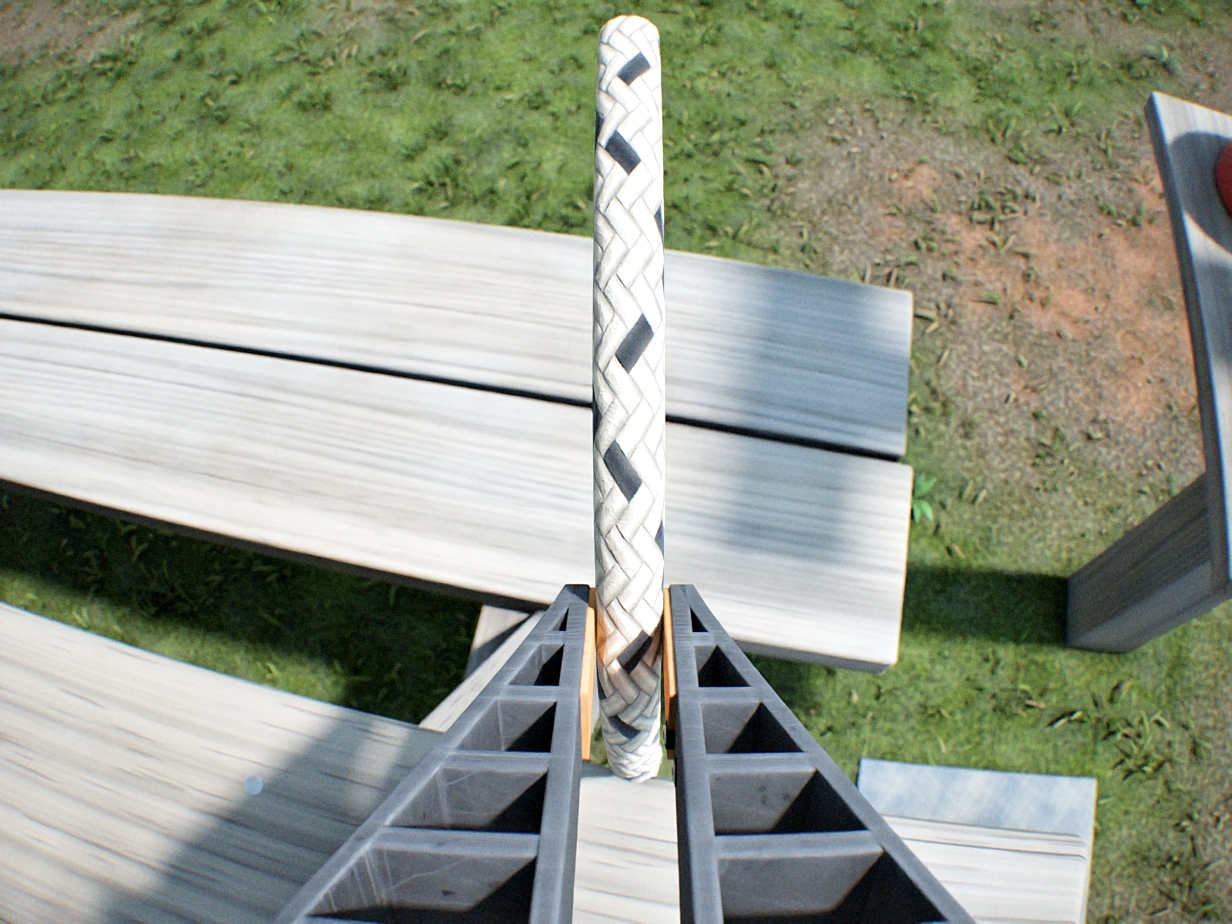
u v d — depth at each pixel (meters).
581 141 1.340
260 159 1.353
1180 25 1.506
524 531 0.585
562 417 0.618
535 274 0.668
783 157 1.320
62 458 0.616
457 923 0.097
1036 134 1.348
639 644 0.140
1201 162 0.519
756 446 0.606
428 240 0.684
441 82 1.407
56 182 1.369
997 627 1.018
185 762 0.246
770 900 0.094
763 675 1.006
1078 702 0.976
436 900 0.095
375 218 0.696
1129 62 1.442
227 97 1.425
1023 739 0.962
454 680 1.011
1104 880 0.886
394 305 0.660
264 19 1.516
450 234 0.686
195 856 0.234
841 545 0.576
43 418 0.631
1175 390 1.145
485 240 0.683
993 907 0.224
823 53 1.423
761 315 0.649
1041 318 1.195
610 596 0.137
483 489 0.598
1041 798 0.928
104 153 1.389
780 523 0.583
